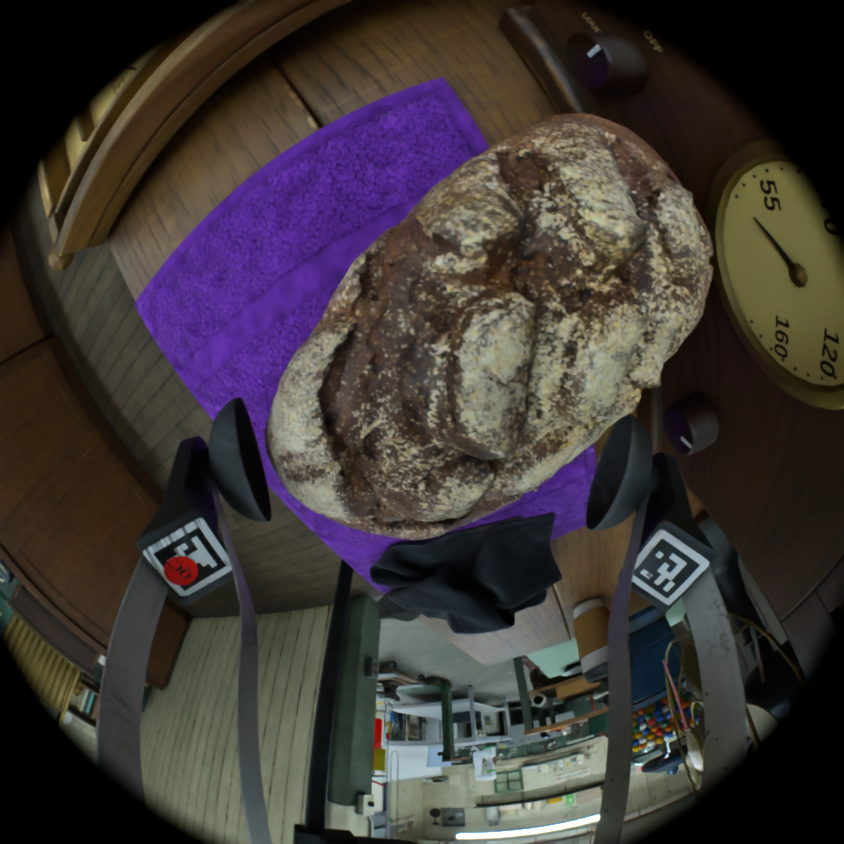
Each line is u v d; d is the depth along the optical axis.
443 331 0.059
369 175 0.112
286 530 1.350
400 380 0.064
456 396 0.057
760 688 0.085
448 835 2.134
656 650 0.352
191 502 0.057
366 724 1.019
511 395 0.058
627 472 0.070
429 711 3.178
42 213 0.395
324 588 1.619
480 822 2.273
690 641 0.164
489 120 0.097
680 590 0.053
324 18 0.051
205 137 0.089
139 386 0.947
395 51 0.072
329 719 0.428
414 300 0.057
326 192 0.115
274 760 0.847
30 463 0.544
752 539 0.083
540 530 0.231
